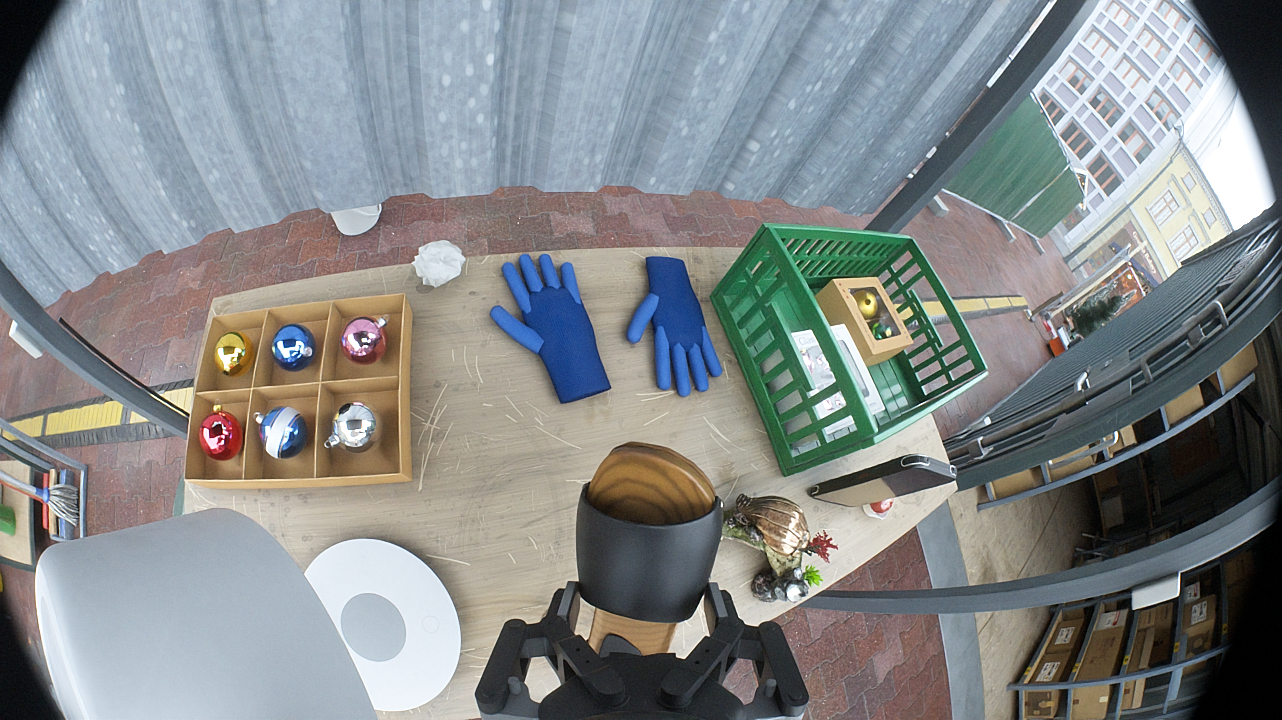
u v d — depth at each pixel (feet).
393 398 1.342
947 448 4.585
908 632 4.117
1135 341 2.545
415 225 5.078
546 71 1.151
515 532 1.270
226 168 0.876
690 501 0.674
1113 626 2.504
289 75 0.745
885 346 1.834
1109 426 1.095
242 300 1.299
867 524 1.635
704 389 1.684
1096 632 2.831
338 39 0.733
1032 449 1.636
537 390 1.532
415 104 1.083
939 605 2.029
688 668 0.432
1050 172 10.597
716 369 1.741
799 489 1.631
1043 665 3.540
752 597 1.358
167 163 0.702
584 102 1.271
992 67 1.204
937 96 1.409
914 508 1.753
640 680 0.431
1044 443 1.551
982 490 5.757
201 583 0.228
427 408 1.378
